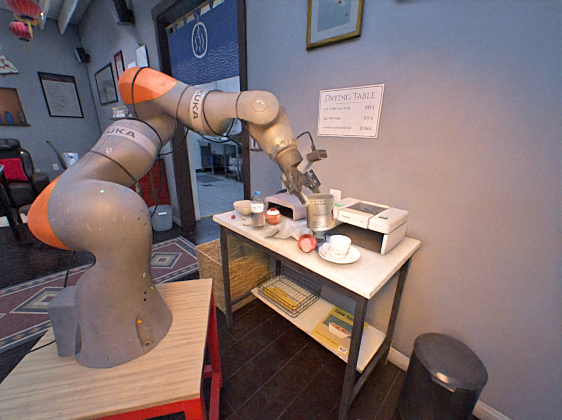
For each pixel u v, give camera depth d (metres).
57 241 0.509
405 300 1.172
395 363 1.280
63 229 0.491
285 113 0.687
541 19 0.682
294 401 1.091
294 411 1.052
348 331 1.256
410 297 1.150
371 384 1.176
